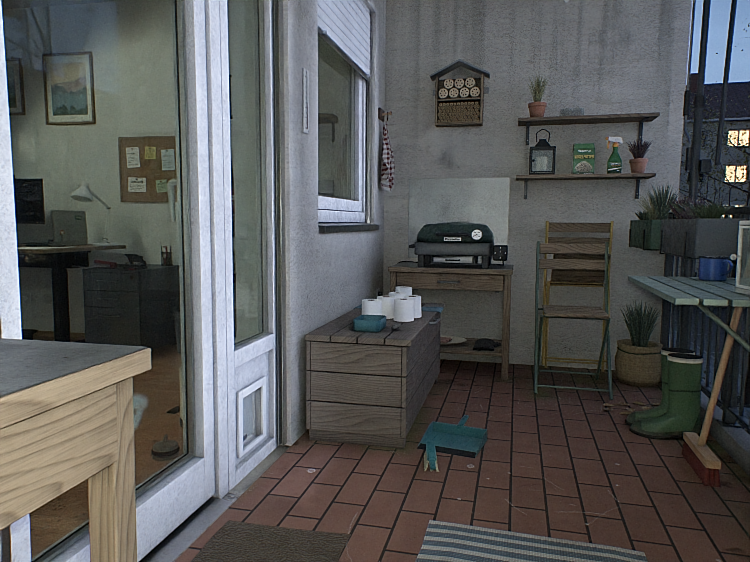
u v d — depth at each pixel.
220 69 1.905
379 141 3.859
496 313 3.938
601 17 3.625
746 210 2.369
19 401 0.561
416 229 4.005
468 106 3.760
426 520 1.868
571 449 2.464
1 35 1.131
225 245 1.971
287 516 1.887
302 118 2.487
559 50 3.696
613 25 3.613
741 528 1.854
